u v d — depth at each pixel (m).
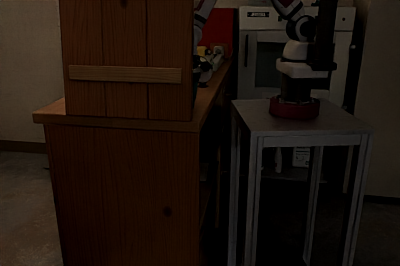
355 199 1.219
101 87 1.159
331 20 1.091
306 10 2.159
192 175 1.223
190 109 1.127
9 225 2.275
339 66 2.229
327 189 2.523
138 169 1.250
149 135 1.202
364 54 2.210
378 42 2.176
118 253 1.382
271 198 2.595
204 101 1.391
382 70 2.222
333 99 2.298
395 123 2.310
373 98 2.283
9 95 3.217
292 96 1.245
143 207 1.296
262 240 2.137
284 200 2.569
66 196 1.337
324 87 2.724
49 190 2.699
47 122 1.251
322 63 1.128
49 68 3.070
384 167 2.412
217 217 2.034
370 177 2.450
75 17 1.123
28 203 2.524
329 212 2.423
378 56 2.201
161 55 1.104
